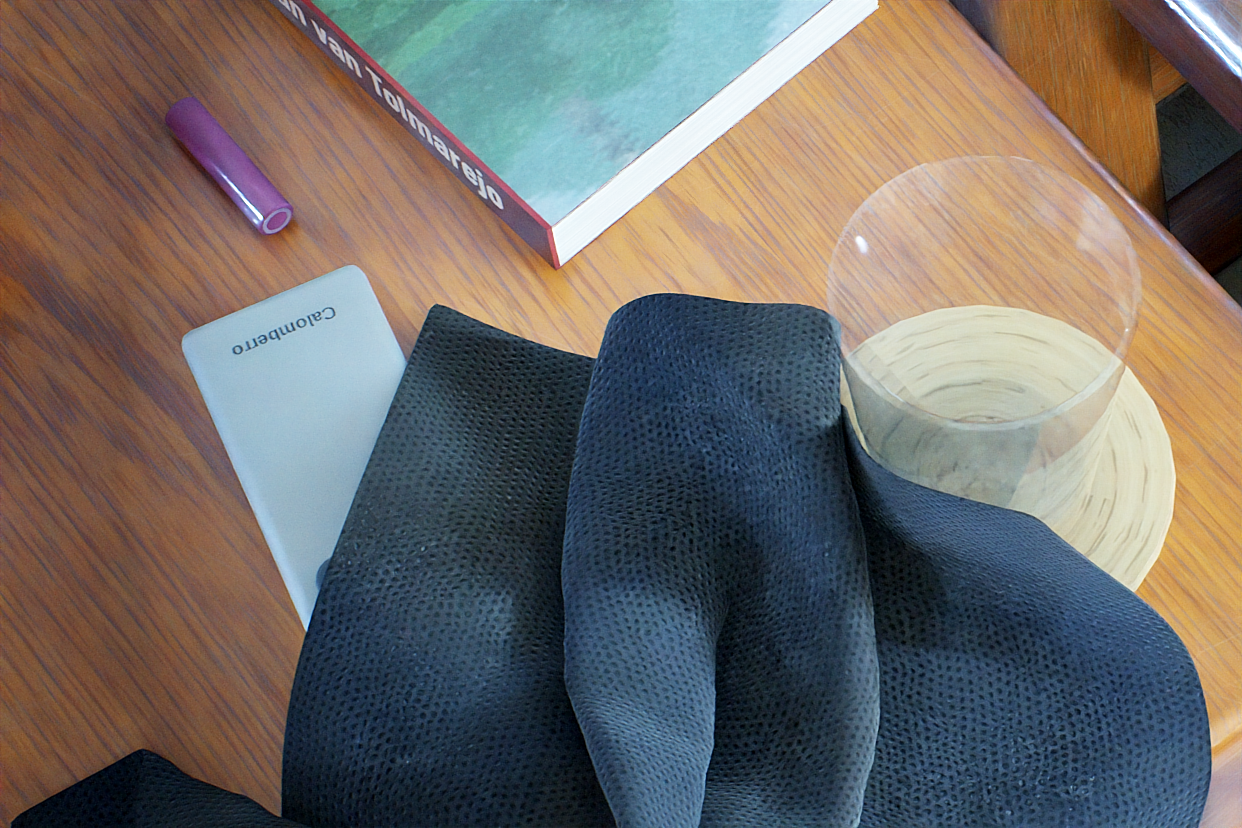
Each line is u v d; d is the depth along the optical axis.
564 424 0.785
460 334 0.791
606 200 0.806
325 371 0.773
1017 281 0.811
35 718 0.752
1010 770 0.748
